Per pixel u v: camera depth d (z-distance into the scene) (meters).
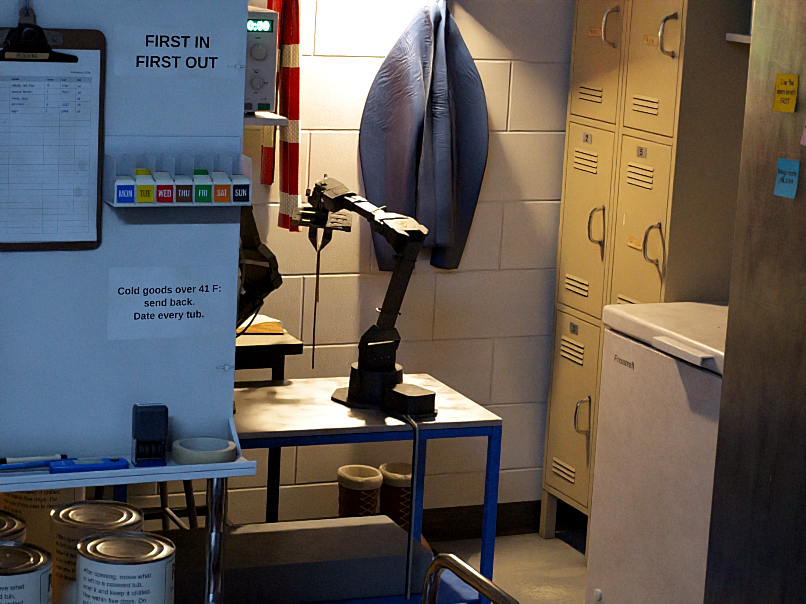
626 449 5.056
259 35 4.894
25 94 2.809
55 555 3.293
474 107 5.568
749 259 4.151
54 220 2.862
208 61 2.920
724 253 5.308
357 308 5.612
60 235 2.868
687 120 5.180
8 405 2.902
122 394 2.969
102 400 2.958
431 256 5.610
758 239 4.118
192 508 4.970
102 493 4.876
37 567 3.047
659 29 5.242
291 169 5.332
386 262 5.554
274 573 4.589
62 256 2.890
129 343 2.958
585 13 5.605
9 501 3.627
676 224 5.229
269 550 4.687
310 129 5.448
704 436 4.715
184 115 2.922
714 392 4.669
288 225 5.410
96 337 2.935
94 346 2.937
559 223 5.821
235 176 2.927
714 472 4.300
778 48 4.033
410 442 5.765
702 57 5.161
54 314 2.902
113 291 2.931
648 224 5.322
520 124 5.705
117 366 2.957
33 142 2.827
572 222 5.711
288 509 5.649
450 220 5.519
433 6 5.436
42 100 2.820
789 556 4.049
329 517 5.704
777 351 4.067
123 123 2.888
